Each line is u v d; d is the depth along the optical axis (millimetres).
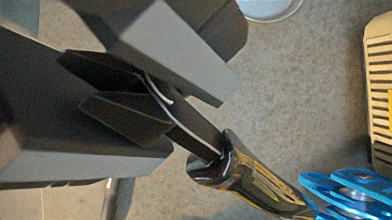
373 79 392
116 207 435
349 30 439
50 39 418
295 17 434
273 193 82
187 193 444
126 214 441
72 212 437
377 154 399
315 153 450
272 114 442
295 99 442
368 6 439
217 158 62
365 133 452
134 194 440
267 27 433
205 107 436
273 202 83
